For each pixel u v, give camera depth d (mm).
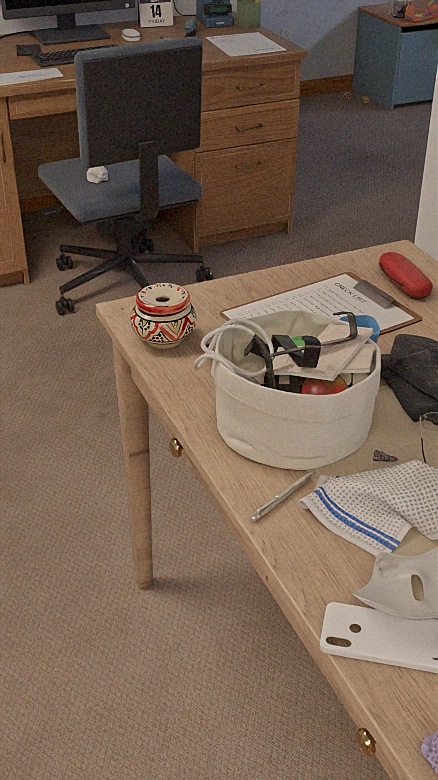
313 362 1352
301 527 1296
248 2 3608
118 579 2232
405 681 1082
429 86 5084
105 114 2786
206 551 2309
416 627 1134
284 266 1941
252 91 3371
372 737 1094
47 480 2533
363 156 4509
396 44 4874
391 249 2005
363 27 5120
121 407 1916
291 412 1327
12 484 2519
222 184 3526
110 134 2831
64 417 2769
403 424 1489
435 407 1483
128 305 1808
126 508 2439
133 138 2875
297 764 1826
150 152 2905
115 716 1917
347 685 1081
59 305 3233
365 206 4022
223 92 3327
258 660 2034
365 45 5143
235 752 1848
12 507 2444
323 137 4727
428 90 5095
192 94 2879
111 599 2180
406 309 1786
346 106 5131
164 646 2066
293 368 1384
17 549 2316
